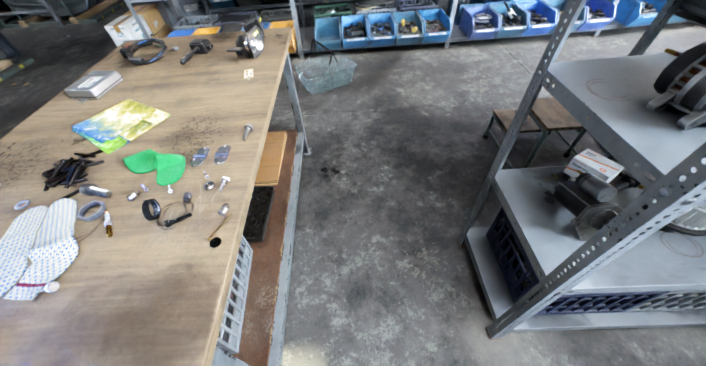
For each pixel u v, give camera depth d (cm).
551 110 138.8
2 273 56.6
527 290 100.8
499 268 119.7
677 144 51.1
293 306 126.4
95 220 64.6
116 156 79.8
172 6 458.4
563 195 87.4
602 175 87.7
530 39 291.8
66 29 409.7
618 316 104.9
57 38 385.9
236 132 83.6
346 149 194.7
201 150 78.7
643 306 102.3
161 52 123.9
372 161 185.2
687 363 104.3
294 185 150.2
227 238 59.0
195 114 91.7
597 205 77.0
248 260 119.2
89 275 55.4
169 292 52.0
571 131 192.6
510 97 224.1
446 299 124.1
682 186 44.2
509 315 97.1
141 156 76.9
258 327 103.9
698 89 50.8
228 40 132.8
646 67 69.0
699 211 79.6
